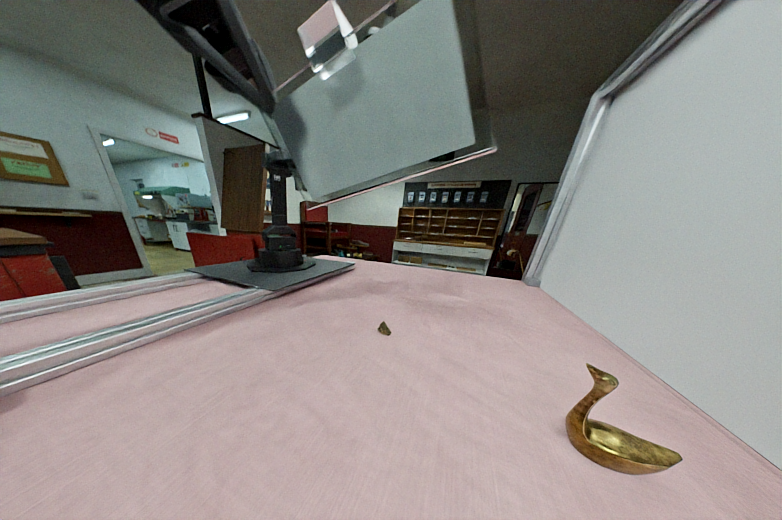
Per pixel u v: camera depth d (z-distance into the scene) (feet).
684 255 0.926
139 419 0.605
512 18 3.697
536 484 0.501
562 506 0.463
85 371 0.771
